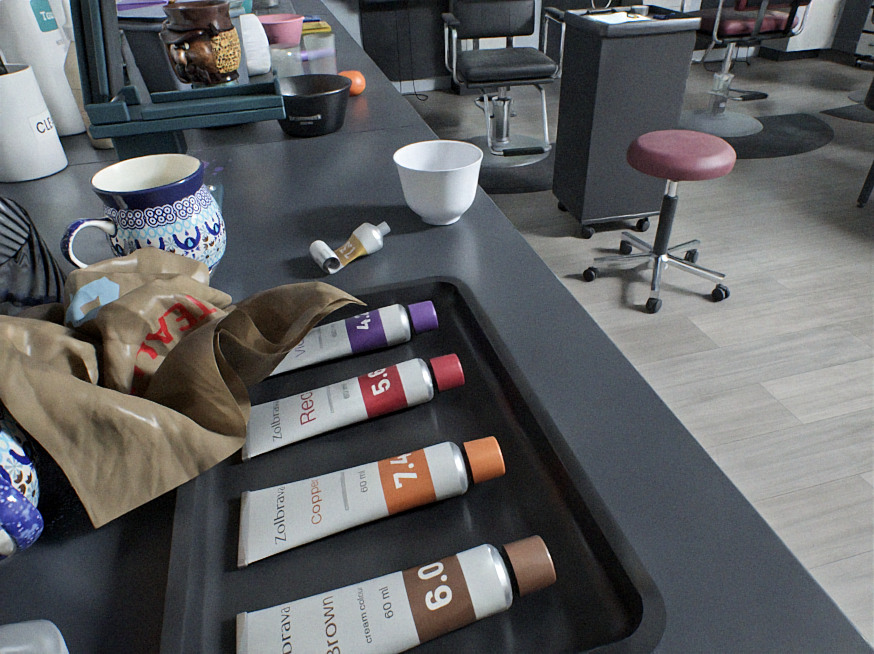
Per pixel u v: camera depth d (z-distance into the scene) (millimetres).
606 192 2377
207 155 779
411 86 4680
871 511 1351
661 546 280
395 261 521
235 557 280
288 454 332
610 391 371
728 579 265
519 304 456
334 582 267
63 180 722
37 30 797
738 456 1499
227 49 829
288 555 280
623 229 2570
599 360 397
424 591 238
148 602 267
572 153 2424
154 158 496
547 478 308
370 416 343
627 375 383
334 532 280
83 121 802
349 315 438
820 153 3233
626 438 338
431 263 515
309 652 231
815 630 245
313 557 278
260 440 333
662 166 1822
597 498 278
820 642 241
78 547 292
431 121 4013
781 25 3236
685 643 243
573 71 2301
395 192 650
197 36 792
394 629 231
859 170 3014
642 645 222
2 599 271
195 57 810
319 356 388
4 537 261
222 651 244
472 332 412
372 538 285
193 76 830
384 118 889
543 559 244
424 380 344
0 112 674
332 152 769
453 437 338
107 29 496
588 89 2190
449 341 414
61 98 847
